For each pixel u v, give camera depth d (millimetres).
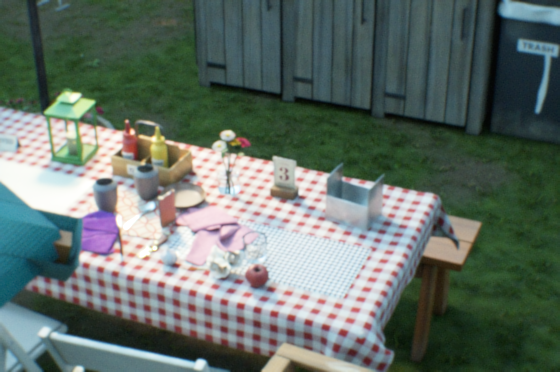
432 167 4807
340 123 5213
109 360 2504
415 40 4945
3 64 5916
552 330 3721
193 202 3128
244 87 5593
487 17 4756
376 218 3039
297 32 5187
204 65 5545
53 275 468
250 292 2731
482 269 4071
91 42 6198
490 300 3888
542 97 4914
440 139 5057
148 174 3091
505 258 4138
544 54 4796
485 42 4824
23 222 463
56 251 467
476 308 3845
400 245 2921
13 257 445
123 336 3705
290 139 5060
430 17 4852
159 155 3184
